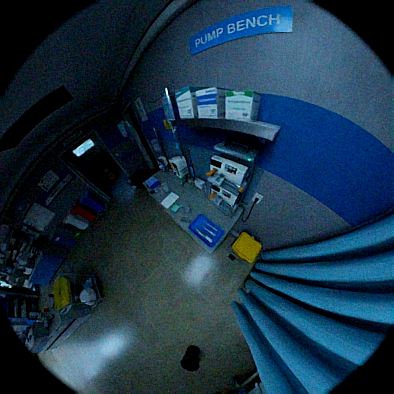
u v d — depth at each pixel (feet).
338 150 0.511
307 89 0.372
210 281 3.948
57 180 3.174
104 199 7.770
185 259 4.744
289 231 2.127
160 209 6.942
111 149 6.187
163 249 5.155
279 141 1.116
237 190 1.851
